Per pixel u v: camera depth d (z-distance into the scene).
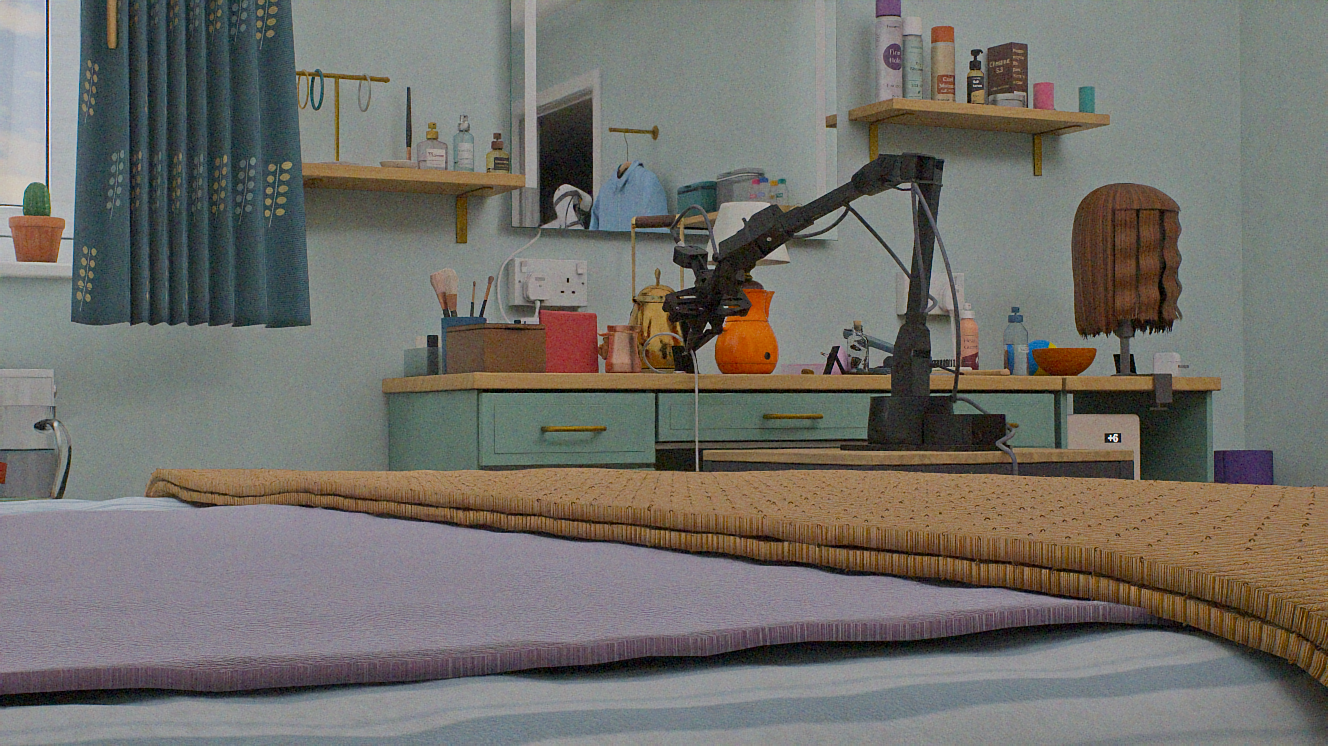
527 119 3.589
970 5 4.075
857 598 0.666
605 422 3.151
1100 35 4.223
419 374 3.436
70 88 3.445
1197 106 4.337
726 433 3.250
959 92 4.057
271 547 0.968
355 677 0.504
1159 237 3.678
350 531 1.100
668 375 3.201
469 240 3.571
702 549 0.875
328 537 1.039
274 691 0.502
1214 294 4.345
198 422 3.345
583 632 0.562
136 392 3.300
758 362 3.331
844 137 3.931
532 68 3.596
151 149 3.175
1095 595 0.640
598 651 0.535
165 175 3.127
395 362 3.503
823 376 3.331
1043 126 4.028
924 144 4.015
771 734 0.499
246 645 0.536
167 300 3.131
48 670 0.474
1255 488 1.103
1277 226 4.285
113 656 0.507
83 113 3.102
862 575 0.777
